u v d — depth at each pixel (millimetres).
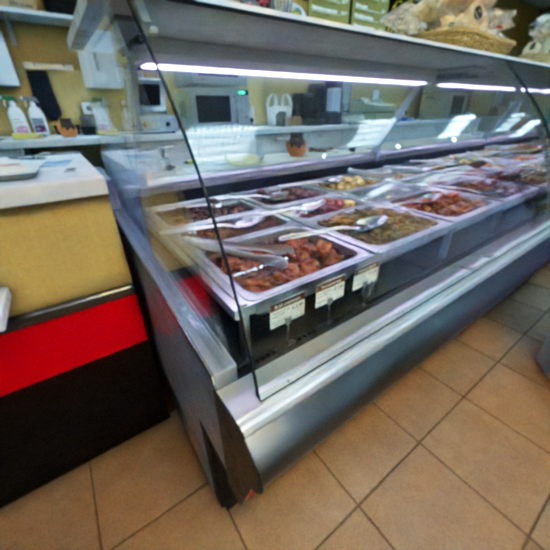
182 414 906
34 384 789
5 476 835
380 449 1000
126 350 910
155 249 984
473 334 1506
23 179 658
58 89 2227
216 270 602
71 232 702
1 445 797
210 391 472
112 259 777
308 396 434
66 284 736
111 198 960
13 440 811
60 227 685
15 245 649
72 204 683
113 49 680
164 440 1038
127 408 990
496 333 1510
